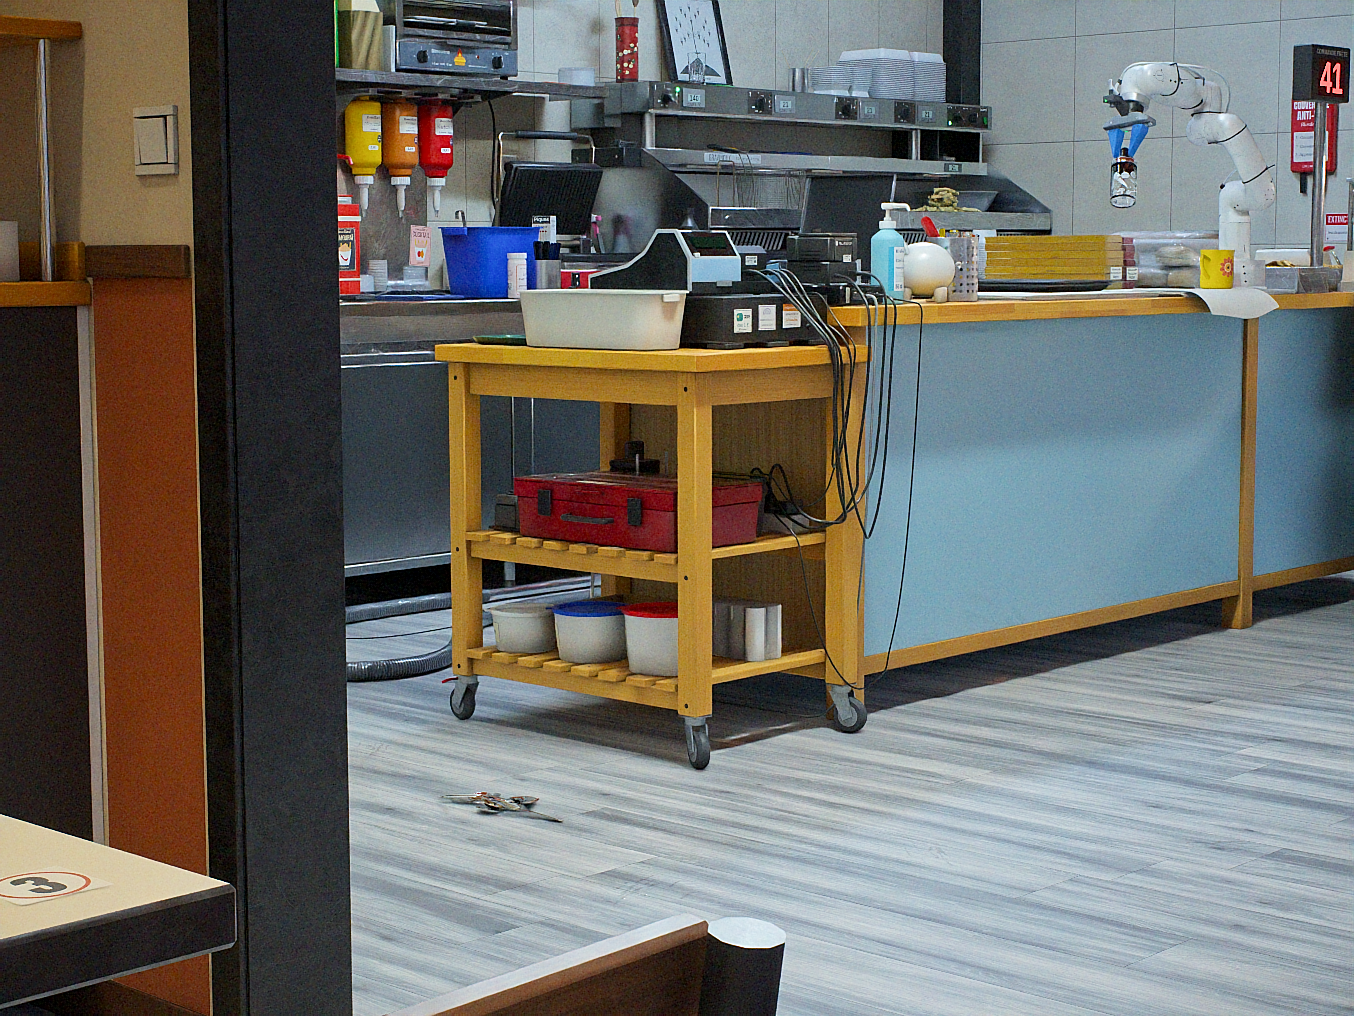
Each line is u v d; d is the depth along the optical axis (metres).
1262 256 7.375
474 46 7.223
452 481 5.010
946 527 5.271
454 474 5.004
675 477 4.884
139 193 2.845
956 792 4.385
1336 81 6.366
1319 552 6.582
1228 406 6.154
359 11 6.904
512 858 3.917
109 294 2.904
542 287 7.017
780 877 3.792
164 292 2.823
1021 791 4.392
